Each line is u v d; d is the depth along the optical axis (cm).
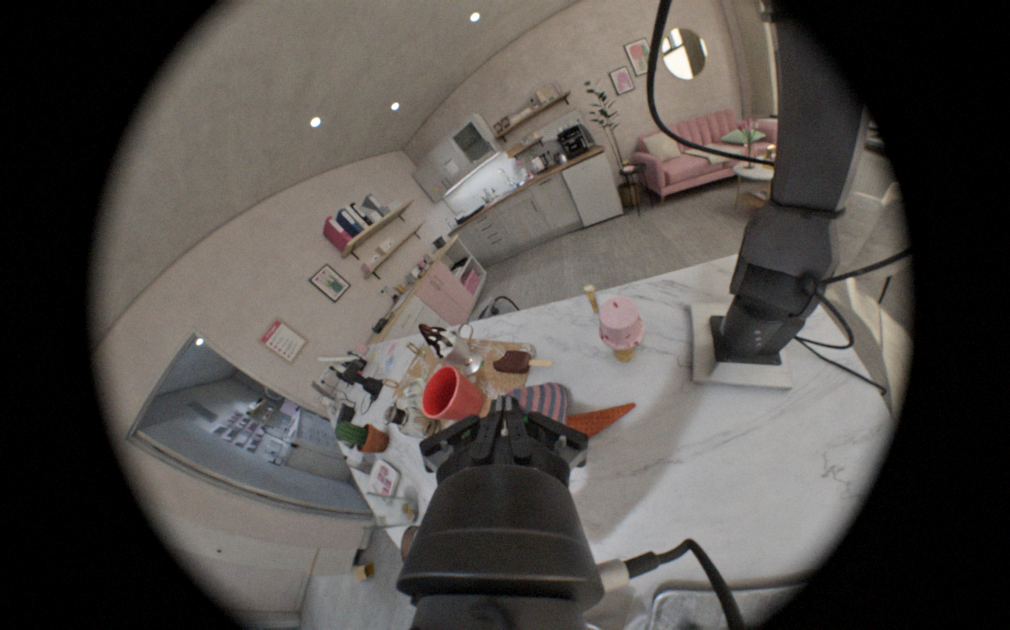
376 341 136.2
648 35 62.6
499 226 256.6
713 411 13.3
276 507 44.0
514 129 191.9
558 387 26.2
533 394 21.0
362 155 164.1
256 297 79.4
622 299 20.3
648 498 11.9
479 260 314.6
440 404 34.9
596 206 196.9
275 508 43.1
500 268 291.0
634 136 157.4
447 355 37.8
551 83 132.4
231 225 61.6
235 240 65.4
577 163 170.3
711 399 14.2
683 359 19.6
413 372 59.8
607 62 102.5
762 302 8.8
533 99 157.6
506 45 110.0
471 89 157.2
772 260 6.7
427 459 9.8
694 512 8.0
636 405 20.3
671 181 132.1
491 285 269.1
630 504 12.6
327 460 140.6
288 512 48.5
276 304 92.4
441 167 222.9
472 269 268.3
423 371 55.1
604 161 155.5
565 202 207.8
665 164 139.0
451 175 230.6
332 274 135.9
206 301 46.6
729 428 10.9
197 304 40.7
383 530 85.5
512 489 5.0
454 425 13.0
